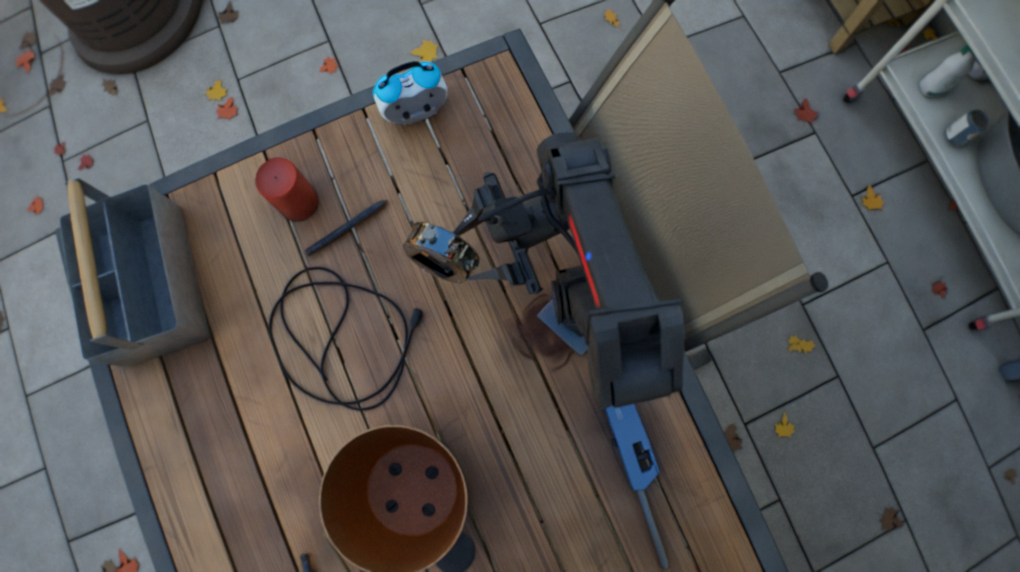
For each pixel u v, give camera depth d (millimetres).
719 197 913
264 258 1038
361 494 940
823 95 1891
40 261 1801
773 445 1680
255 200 1059
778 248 840
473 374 998
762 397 1706
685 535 945
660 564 926
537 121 1084
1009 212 1554
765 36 1933
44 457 1682
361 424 983
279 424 983
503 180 1063
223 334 1013
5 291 1782
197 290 1015
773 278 858
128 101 1905
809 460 1671
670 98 942
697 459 968
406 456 969
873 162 1845
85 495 1661
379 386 995
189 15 1921
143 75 1924
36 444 1691
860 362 1723
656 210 1049
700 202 949
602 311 598
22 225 1825
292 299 1024
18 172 1862
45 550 1628
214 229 1049
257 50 1934
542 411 985
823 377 1716
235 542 947
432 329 1012
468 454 973
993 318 1634
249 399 992
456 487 958
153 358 1006
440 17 1951
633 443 954
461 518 864
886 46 1929
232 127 1881
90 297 830
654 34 926
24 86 1926
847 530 1630
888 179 1872
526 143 1076
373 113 1089
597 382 636
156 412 988
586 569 937
